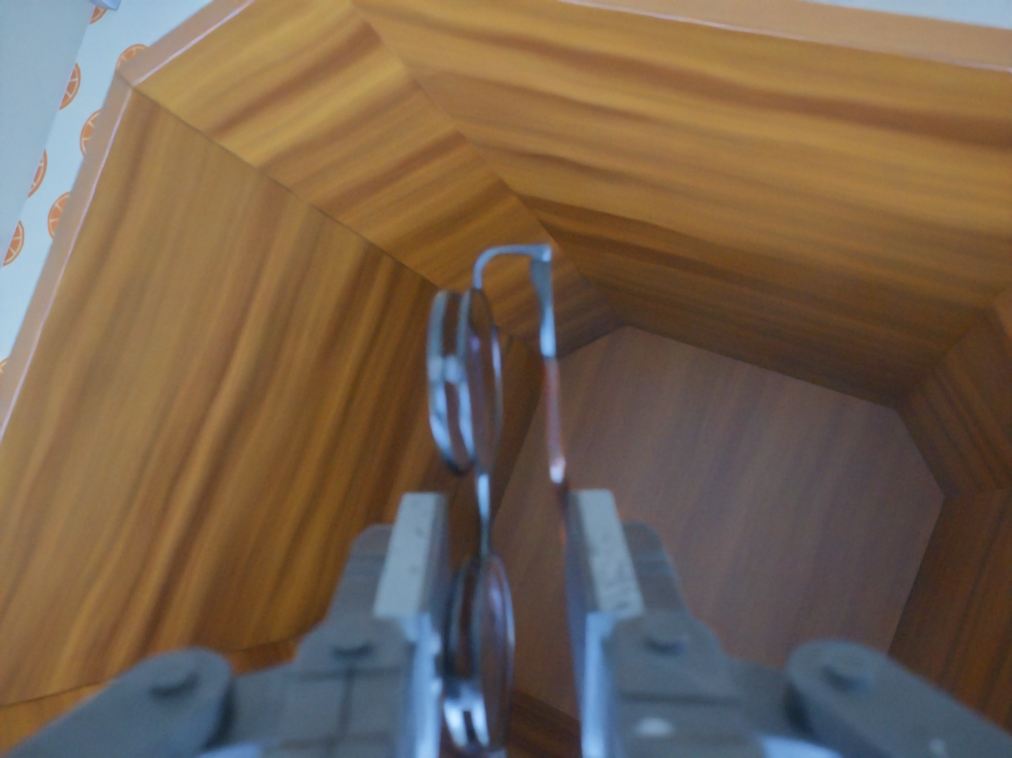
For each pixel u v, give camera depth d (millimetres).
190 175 258
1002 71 156
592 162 279
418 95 275
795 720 90
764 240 288
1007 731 247
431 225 347
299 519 361
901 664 411
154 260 257
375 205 321
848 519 468
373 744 74
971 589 338
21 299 729
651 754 72
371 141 288
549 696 514
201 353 285
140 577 293
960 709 85
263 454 328
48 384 240
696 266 348
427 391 418
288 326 317
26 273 731
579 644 117
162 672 89
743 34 176
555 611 519
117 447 267
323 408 351
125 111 234
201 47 229
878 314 318
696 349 510
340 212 317
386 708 86
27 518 248
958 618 341
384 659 93
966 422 351
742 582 483
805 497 478
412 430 418
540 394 539
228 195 273
